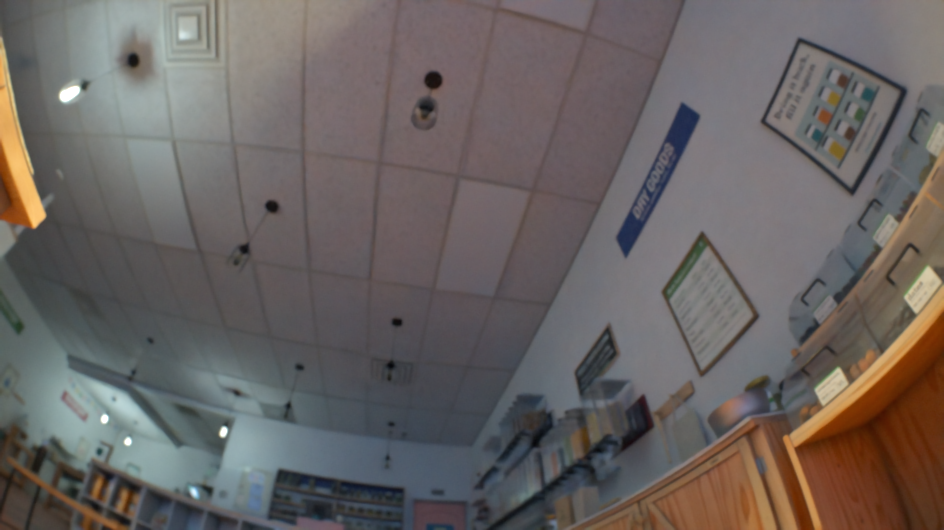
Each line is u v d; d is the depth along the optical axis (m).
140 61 2.039
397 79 2.366
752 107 1.449
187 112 2.375
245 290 3.637
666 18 2.050
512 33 2.181
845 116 0.921
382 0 2.020
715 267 1.652
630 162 2.624
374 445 5.811
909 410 0.558
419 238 3.239
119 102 2.214
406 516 5.020
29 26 1.501
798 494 0.613
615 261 2.684
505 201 2.997
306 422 5.663
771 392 1.183
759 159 1.412
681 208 1.992
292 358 4.425
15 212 0.294
